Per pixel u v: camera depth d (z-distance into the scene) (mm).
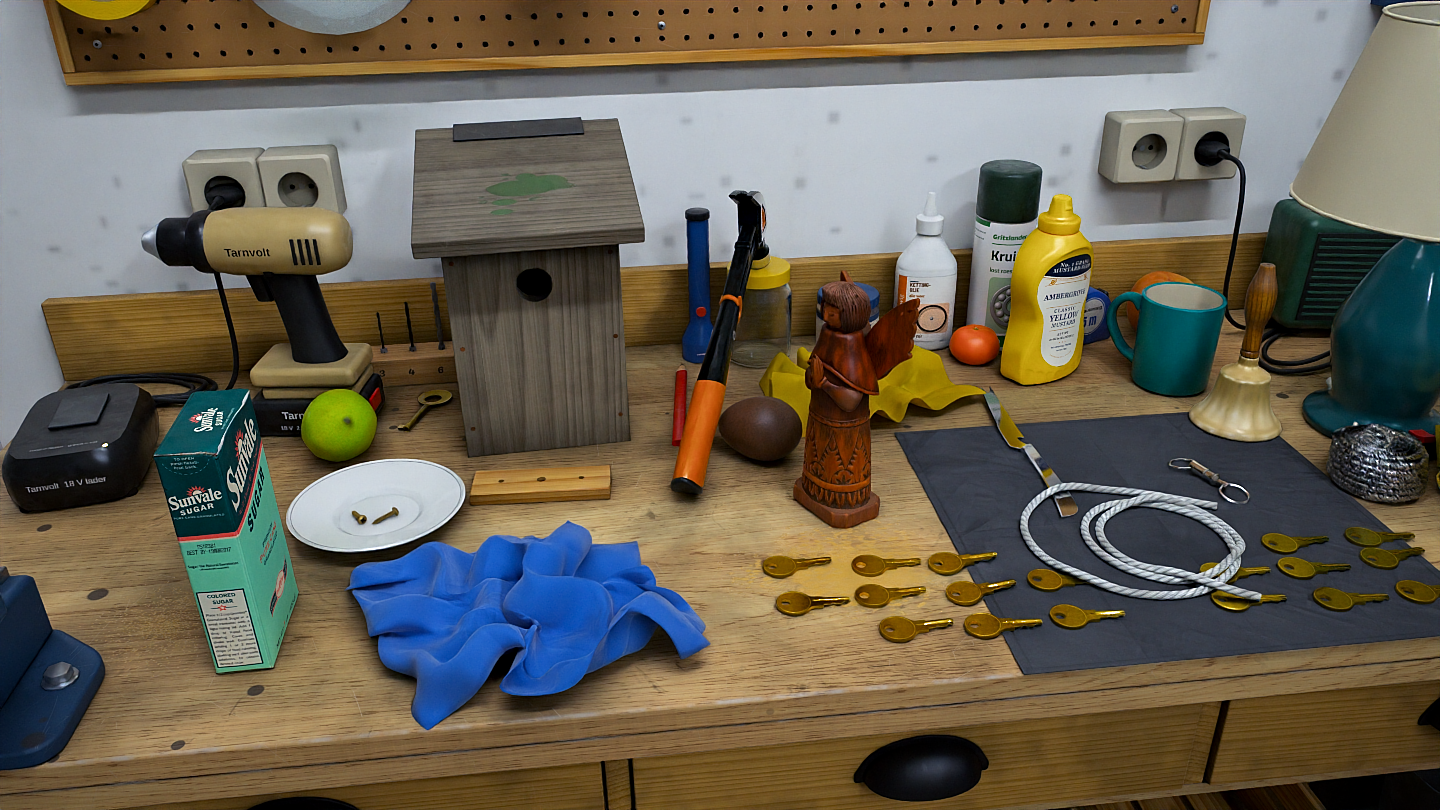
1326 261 1191
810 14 1119
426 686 724
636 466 1014
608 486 960
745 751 810
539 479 976
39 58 1075
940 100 1198
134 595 850
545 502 961
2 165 1115
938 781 812
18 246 1153
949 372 1181
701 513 941
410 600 789
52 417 1005
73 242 1157
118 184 1137
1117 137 1202
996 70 1190
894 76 1180
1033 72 1196
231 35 1065
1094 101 1218
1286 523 912
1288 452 1016
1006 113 1213
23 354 1205
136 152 1125
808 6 1138
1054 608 812
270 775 719
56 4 1032
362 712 731
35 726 704
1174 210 1288
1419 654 791
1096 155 1247
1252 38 1207
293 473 1012
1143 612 811
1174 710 842
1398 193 888
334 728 719
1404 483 927
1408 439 949
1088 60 1197
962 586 837
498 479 973
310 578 866
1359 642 777
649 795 818
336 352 1060
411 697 744
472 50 1097
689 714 737
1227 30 1200
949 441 1044
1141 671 767
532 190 959
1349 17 1210
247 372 1208
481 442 1027
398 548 901
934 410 1104
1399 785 1543
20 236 1148
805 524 924
